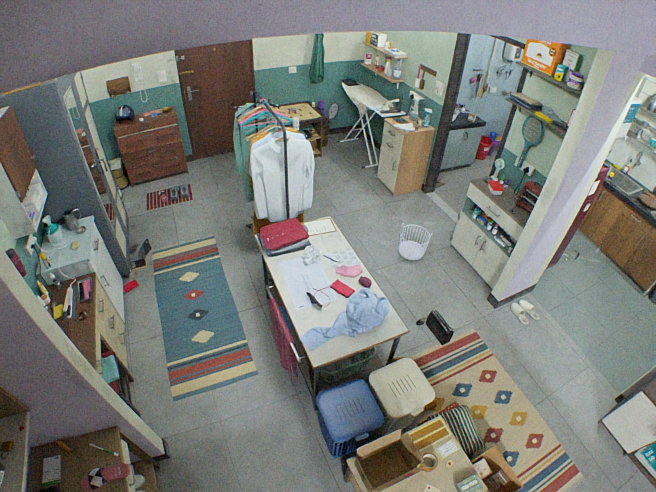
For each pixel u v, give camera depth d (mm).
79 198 2604
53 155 2288
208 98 4462
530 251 2792
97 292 2409
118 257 3131
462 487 1729
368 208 4275
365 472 1831
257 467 2234
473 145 4777
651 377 2215
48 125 2136
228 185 4530
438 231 4027
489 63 4503
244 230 3925
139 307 3128
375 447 1796
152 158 4328
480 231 3326
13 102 1915
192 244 3736
